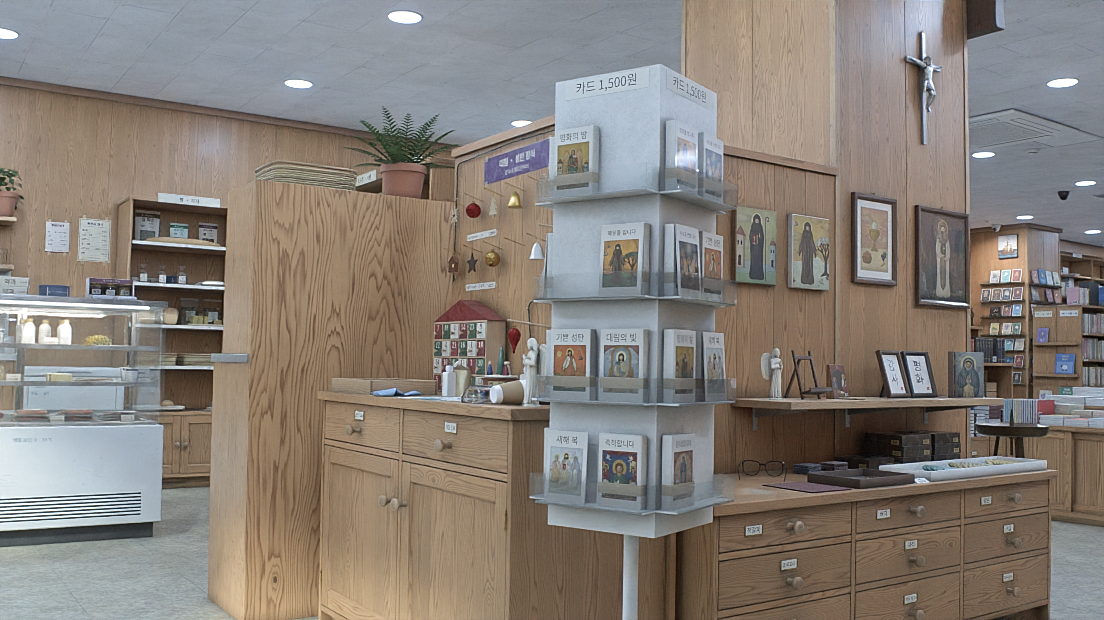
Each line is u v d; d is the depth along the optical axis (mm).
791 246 3471
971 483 3184
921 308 3928
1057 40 5388
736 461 3308
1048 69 5919
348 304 3555
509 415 2323
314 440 3466
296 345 3439
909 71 3936
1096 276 14764
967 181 4139
